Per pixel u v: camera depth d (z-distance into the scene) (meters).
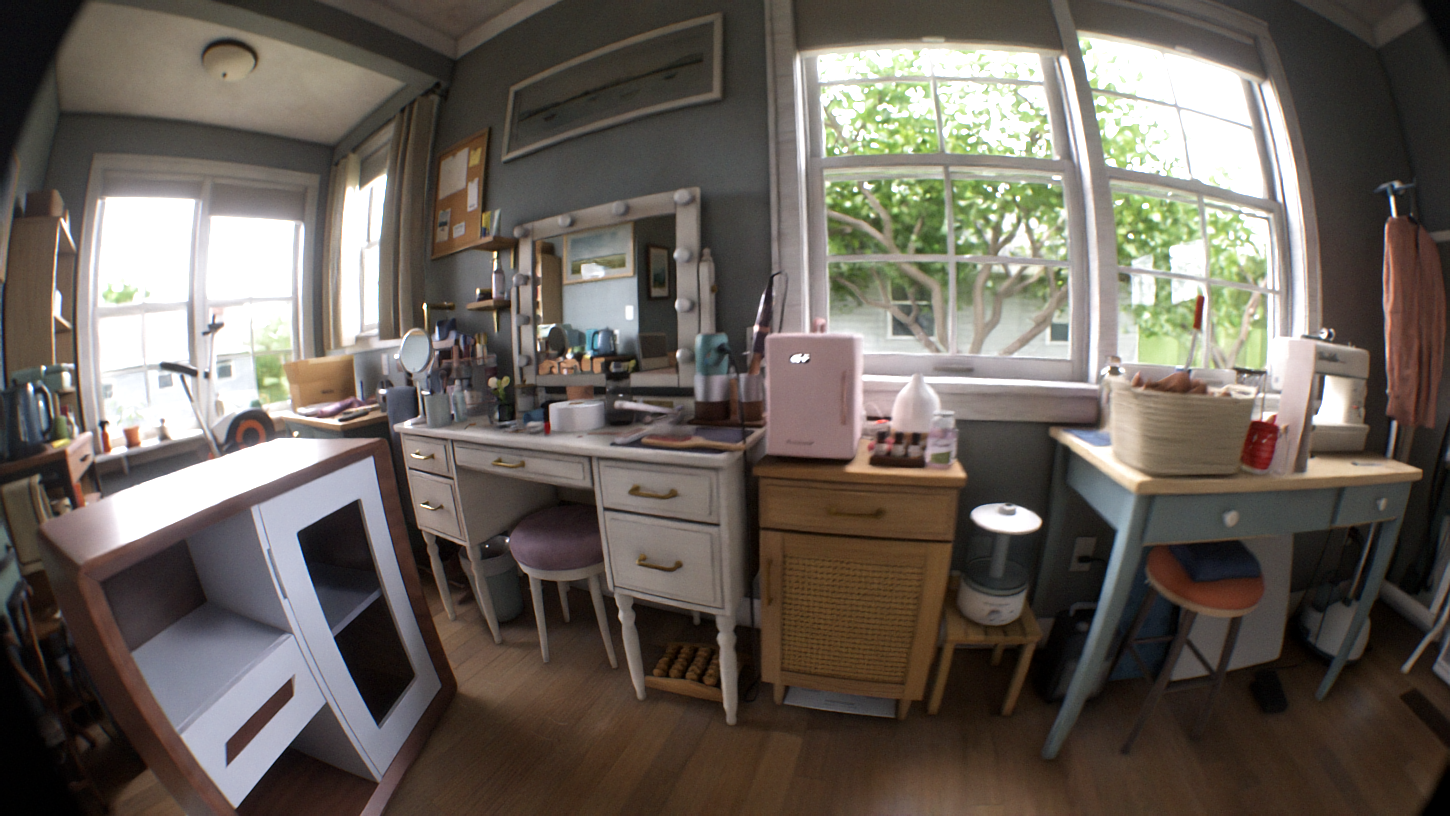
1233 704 0.610
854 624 0.911
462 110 1.512
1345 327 0.617
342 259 1.780
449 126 1.549
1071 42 0.833
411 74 1.327
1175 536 0.574
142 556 0.205
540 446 0.962
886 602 0.881
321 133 1.724
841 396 0.862
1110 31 0.780
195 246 1.176
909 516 0.829
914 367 1.238
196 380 1.304
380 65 1.172
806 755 0.877
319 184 1.923
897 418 0.997
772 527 0.923
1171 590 0.649
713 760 0.867
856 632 0.912
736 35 1.132
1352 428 0.482
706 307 1.236
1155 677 0.850
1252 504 0.505
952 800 0.683
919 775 0.773
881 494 0.839
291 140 1.610
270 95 1.128
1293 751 0.350
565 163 1.385
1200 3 0.585
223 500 0.374
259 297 1.699
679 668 1.150
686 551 0.905
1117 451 0.701
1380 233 0.452
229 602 0.463
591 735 0.917
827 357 0.858
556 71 1.320
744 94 1.166
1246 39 0.558
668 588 0.937
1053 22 0.840
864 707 1.002
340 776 0.529
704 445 0.874
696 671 1.137
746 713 1.031
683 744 0.916
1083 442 0.859
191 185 1.023
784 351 0.881
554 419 1.065
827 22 1.057
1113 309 0.964
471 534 1.165
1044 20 0.848
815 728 0.966
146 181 0.713
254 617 0.475
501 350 1.598
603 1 1.234
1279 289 0.780
